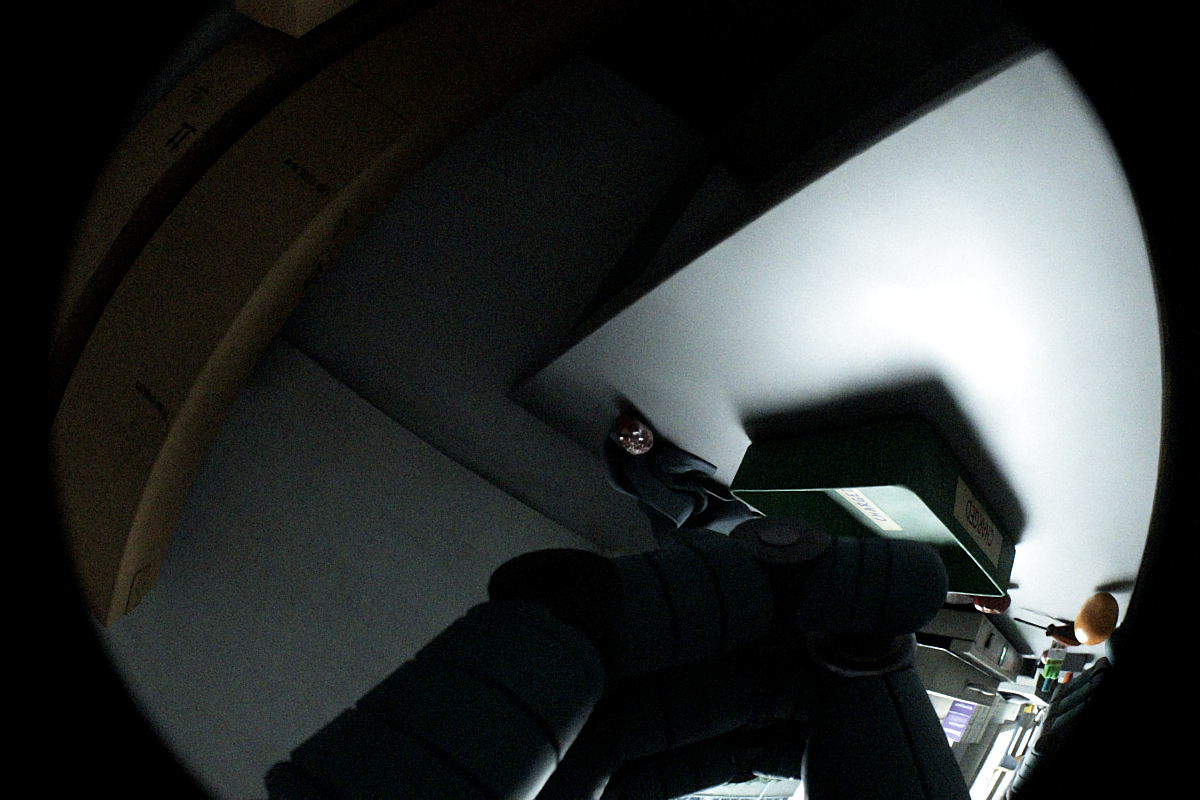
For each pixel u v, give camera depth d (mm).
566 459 588
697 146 771
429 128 403
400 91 354
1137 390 80
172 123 225
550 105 654
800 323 182
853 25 390
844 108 527
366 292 508
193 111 236
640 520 618
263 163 285
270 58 275
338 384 461
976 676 434
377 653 449
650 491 405
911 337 150
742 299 189
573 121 667
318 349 475
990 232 92
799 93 547
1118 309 70
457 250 564
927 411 179
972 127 71
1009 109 58
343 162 330
